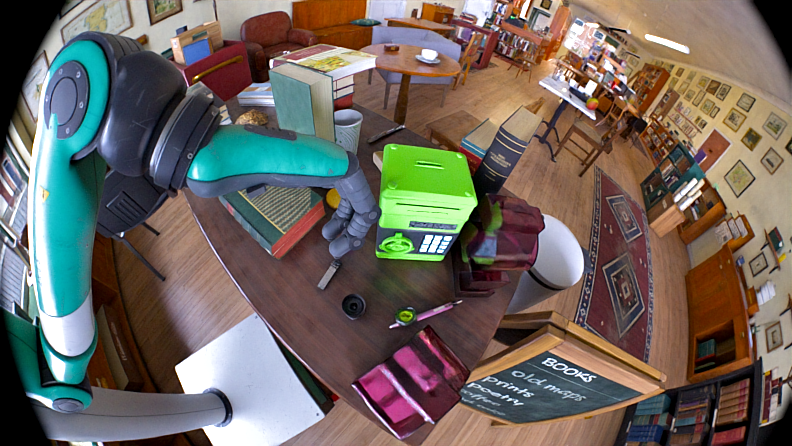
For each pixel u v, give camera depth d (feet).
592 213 6.077
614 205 6.682
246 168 0.399
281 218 1.286
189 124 0.261
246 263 1.267
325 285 1.271
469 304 1.383
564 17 16.522
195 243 3.581
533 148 7.258
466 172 1.075
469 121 4.432
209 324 2.921
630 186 8.084
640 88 18.261
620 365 0.991
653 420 1.991
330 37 8.057
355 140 1.735
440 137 4.116
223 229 1.349
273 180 0.473
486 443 2.694
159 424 0.667
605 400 1.271
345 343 1.153
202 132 0.292
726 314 2.581
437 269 1.476
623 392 1.112
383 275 1.398
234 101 2.234
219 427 1.517
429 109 7.306
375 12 10.234
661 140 12.686
